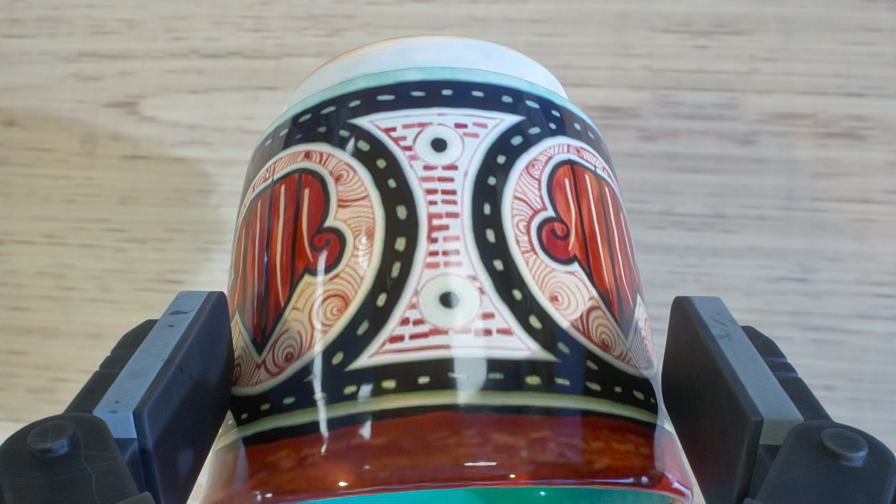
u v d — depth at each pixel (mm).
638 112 266
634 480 116
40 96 288
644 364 136
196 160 281
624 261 145
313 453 114
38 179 286
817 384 256
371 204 131
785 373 114
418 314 121
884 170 257
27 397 283
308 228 134
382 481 108
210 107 281
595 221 142
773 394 102
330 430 115
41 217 285
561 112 152
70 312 283
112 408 97
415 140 136
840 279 257
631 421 124
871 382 255
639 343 138
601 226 143
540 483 110
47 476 84
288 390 122
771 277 259
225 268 278
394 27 276
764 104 262
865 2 260
